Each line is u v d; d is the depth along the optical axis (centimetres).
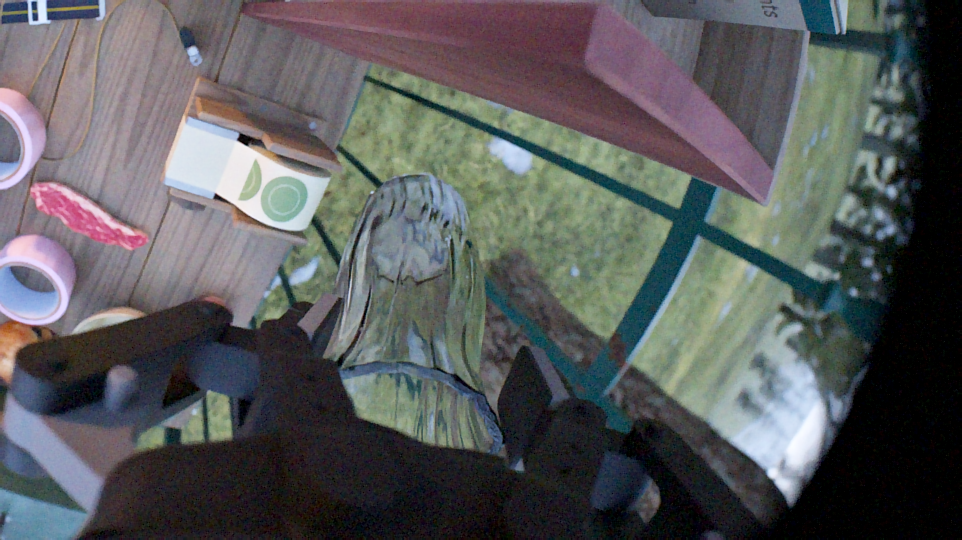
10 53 45.6
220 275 47.9
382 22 13.0
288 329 8.8
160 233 47.5
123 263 48.2
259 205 35.4
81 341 7.0
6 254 44.2
